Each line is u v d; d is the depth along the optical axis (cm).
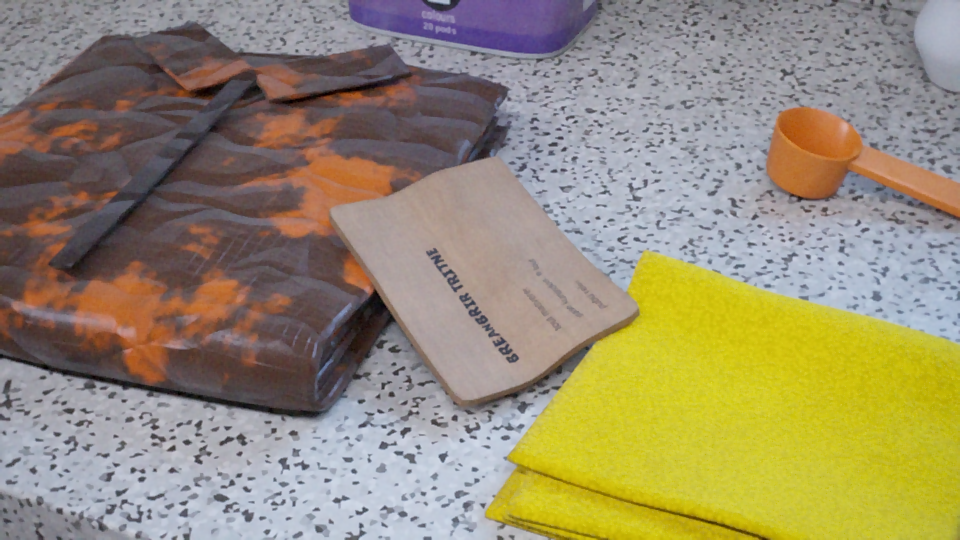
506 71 93.2
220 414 65.7
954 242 75.4
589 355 65.4
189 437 64.4
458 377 64.6
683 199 79.7
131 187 72.7
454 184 72.5
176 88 84.1
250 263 67.8
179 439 64.3
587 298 67.9
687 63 93.3
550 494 58.8
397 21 96.7
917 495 58.3
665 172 82.1
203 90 83.7
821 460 60.1
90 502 61.1
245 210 71.4
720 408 63.1
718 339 66.3
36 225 72.0
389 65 83.1
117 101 82.3
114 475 62.5
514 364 66.0
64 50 97.7
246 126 78.8
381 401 66.1
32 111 81.6
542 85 91.4
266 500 60.9
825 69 92.1
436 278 69.0
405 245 70.0
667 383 63.9
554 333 66.5
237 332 63.5
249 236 69.5
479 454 62.9
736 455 60.3
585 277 69.1
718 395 63.7
